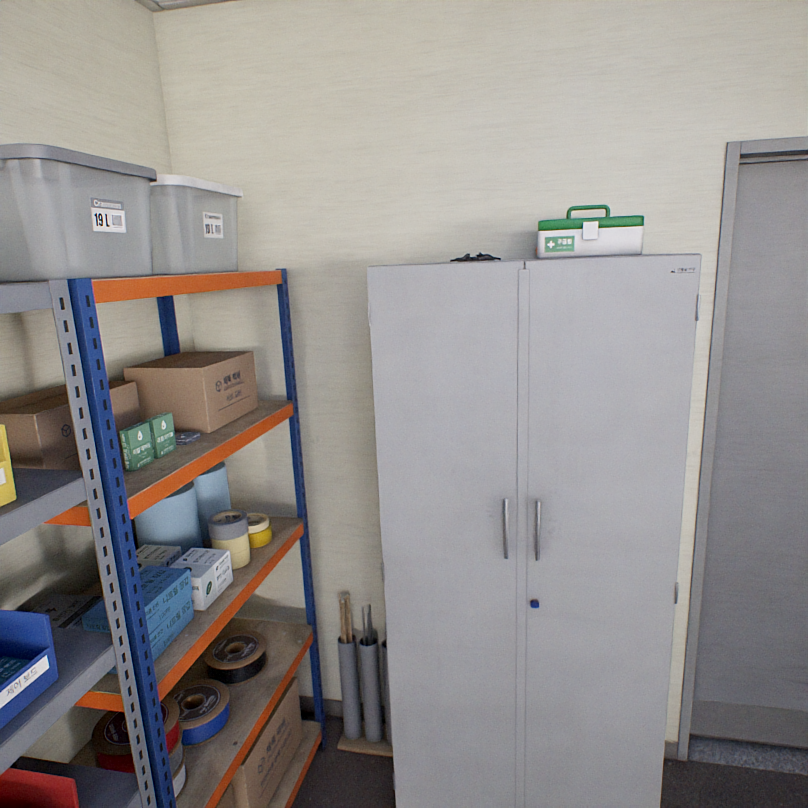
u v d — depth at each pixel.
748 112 1.653
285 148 1.940
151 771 1.274
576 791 1.769
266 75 1.897
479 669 1.737
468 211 1.870
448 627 1.725
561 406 1.504
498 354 1.506
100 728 1.457
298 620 2.377
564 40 1.703
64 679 1.042
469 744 1.808
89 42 1.656
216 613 1.524
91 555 1.689
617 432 1.491
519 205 1.834
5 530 0.900
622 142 1.735
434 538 1.666
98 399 1.084
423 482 1.632
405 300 1.522
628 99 1.706
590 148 1.756
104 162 1.202
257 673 1.923
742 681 2.174
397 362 1.565
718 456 2.001
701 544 1.962
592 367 1.465
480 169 1.833
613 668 1.648
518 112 1.773
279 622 2.202
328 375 2.099
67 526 1.601
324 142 1.910
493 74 1.762
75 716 1.638
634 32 1.664
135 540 1.874
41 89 1.500
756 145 1.661
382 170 1.894
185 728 1.624
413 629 1.751
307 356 2.098
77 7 1.612
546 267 1.432
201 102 1.961
